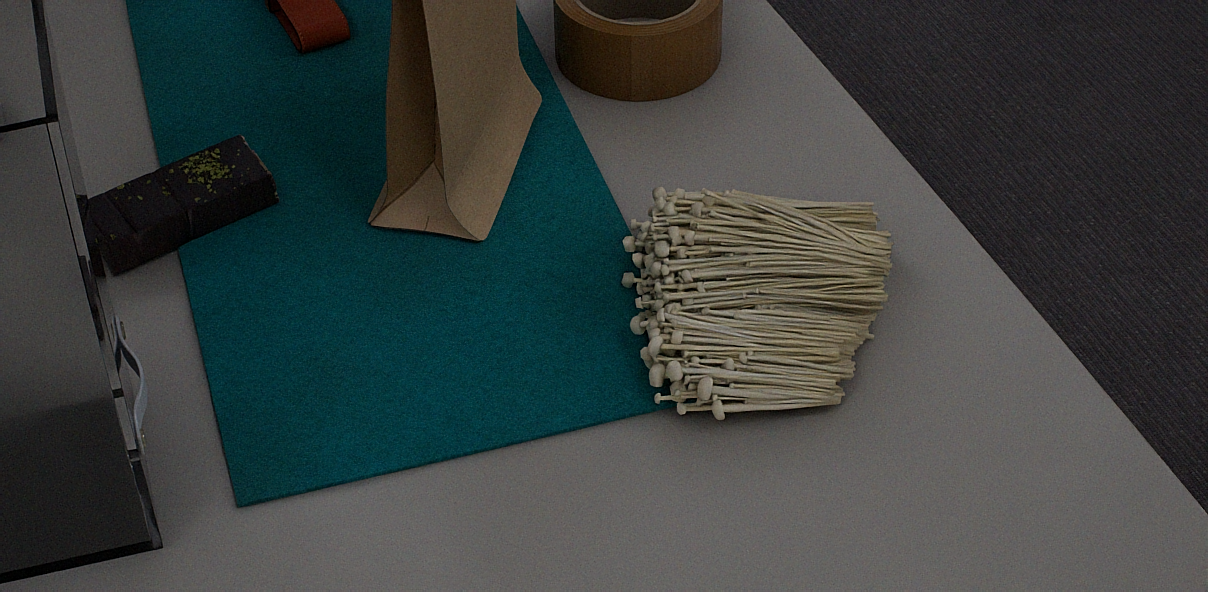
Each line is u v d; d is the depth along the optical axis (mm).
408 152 1072
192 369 1015
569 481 956
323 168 1131
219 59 1213
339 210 1103
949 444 970
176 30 1238
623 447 972
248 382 1003
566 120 1161
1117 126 2371
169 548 925
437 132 1070
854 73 2452
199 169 1098
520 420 982
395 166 1071
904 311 1042
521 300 1047
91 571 914
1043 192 2278
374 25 1237
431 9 989
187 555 922
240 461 963
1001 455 964
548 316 1037
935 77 2446
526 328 1031
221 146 1113
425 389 998
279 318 1038
